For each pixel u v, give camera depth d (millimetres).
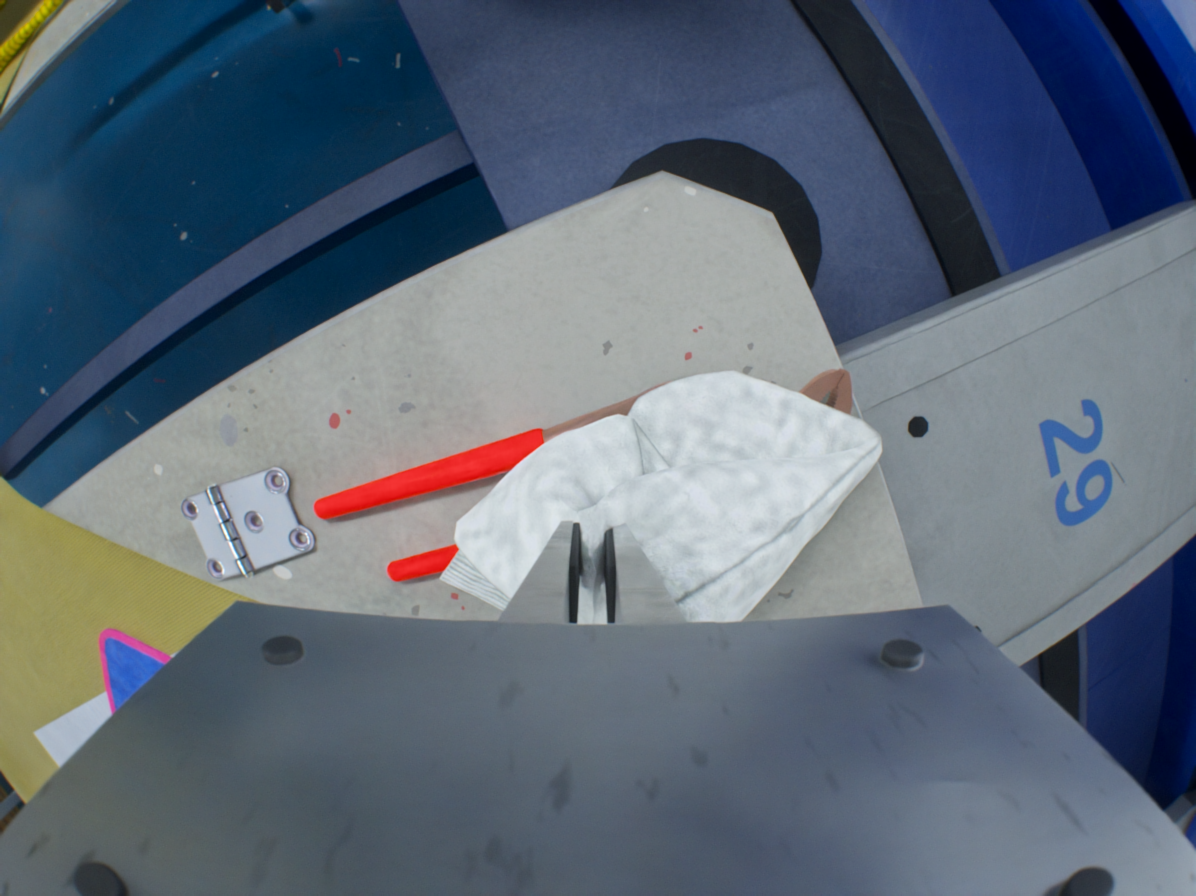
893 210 319
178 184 1047
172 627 275
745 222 242
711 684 72
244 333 1100
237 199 1055
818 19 294
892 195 317
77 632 279
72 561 267
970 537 291
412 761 55
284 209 1060
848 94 308
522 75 309
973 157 406
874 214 320
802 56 304
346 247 1074
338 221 493
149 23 965
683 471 190
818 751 57
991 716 58
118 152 1028
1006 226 415
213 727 55
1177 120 308
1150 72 304
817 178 317
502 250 245
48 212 1046
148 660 277
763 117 312
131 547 269
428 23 302
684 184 241
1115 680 485
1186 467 283
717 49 305
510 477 219
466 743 59
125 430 1135
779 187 314
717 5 299
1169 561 461
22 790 312
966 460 284
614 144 316
